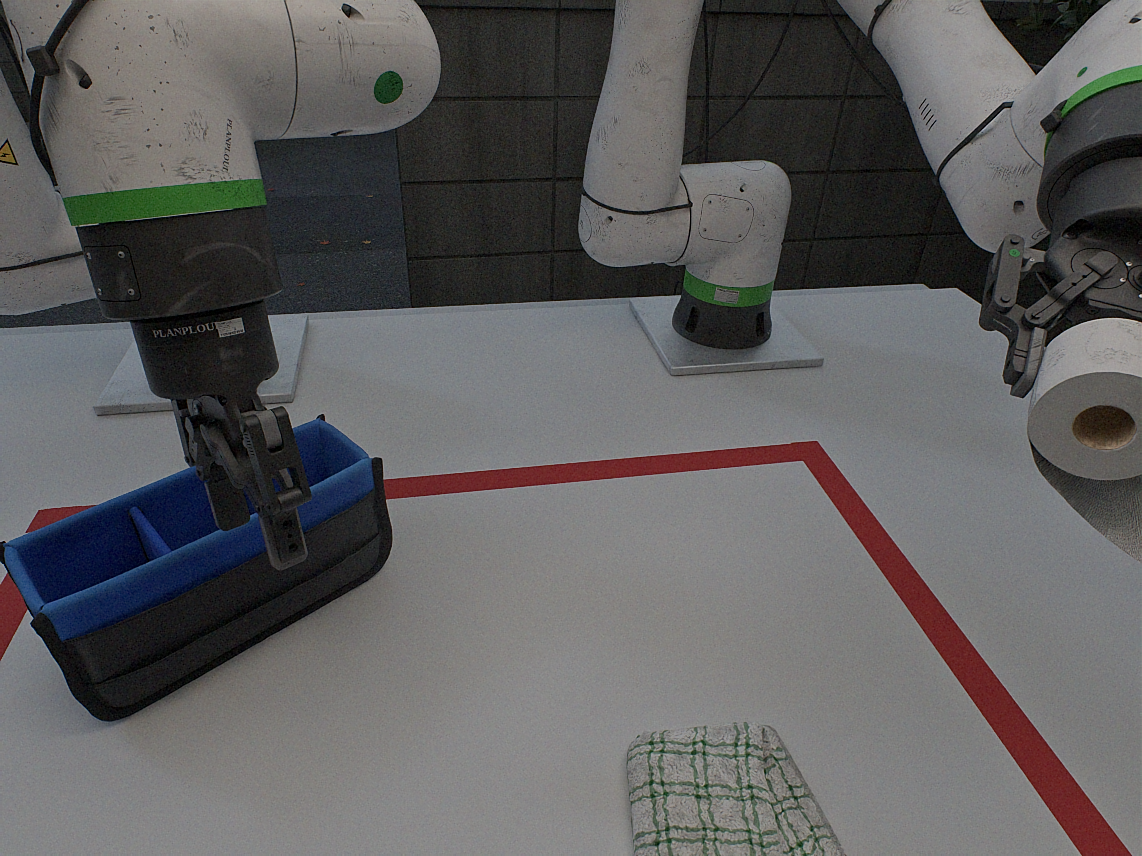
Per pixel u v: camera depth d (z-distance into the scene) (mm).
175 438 906
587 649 666
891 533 810
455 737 589
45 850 507
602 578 739
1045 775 580
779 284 2309
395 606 699
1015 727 615
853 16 754
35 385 993
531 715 608
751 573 752
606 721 606
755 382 1070
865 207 2226
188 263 399
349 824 530
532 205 1996
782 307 1288
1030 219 626
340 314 1208
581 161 1960
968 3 672
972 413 1023
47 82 365
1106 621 716
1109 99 475
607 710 615
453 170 1899
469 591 718
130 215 383
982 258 2429
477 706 613
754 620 701
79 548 601
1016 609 724
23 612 675
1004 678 656
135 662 570
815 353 1119
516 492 845
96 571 619
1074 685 652
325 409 971
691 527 806
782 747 586
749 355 1106
